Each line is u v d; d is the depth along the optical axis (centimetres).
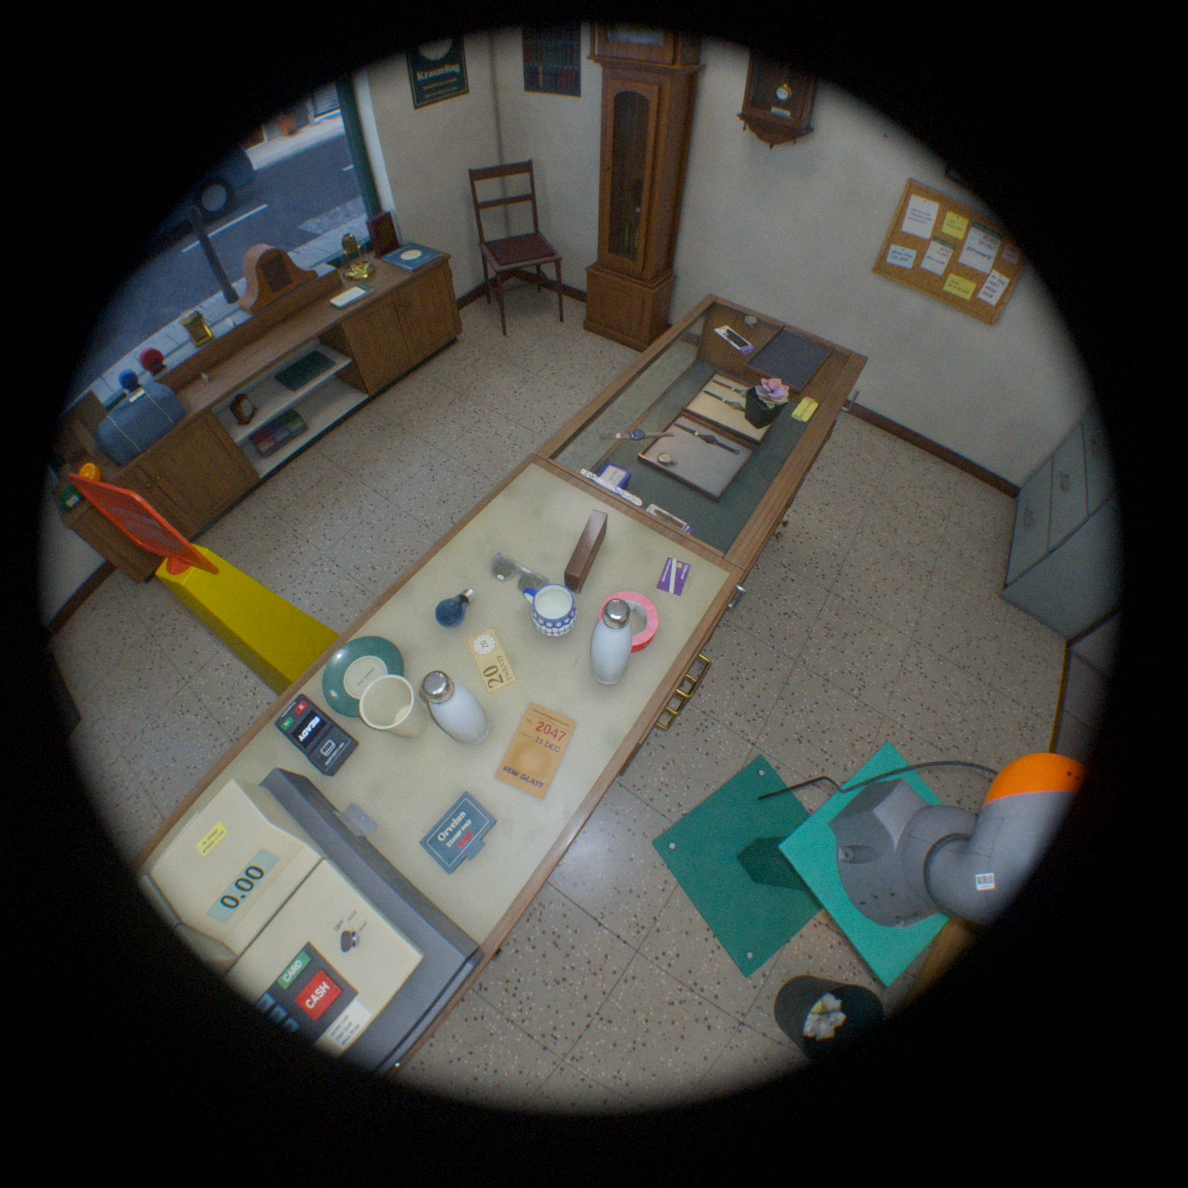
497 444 252.2
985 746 168.8
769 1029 124.3
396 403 270.0
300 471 242.8
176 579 88.2
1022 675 183.7
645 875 150.0
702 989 131.9
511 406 268.0
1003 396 206.5
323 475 241.1
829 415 131.1
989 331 191.4
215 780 79.7
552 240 303.6
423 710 83.9
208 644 191.1
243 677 183.9
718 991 131.4
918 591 205.9
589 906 145.2
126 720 171.9
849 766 167.2
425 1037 60.7
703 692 182.6
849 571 211.4
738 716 177.7
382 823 77.3
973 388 214.1
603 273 270.1
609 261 263.2
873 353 235.4
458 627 96.6
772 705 179.8
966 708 177.2
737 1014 127.5
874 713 177.4
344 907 59.1
